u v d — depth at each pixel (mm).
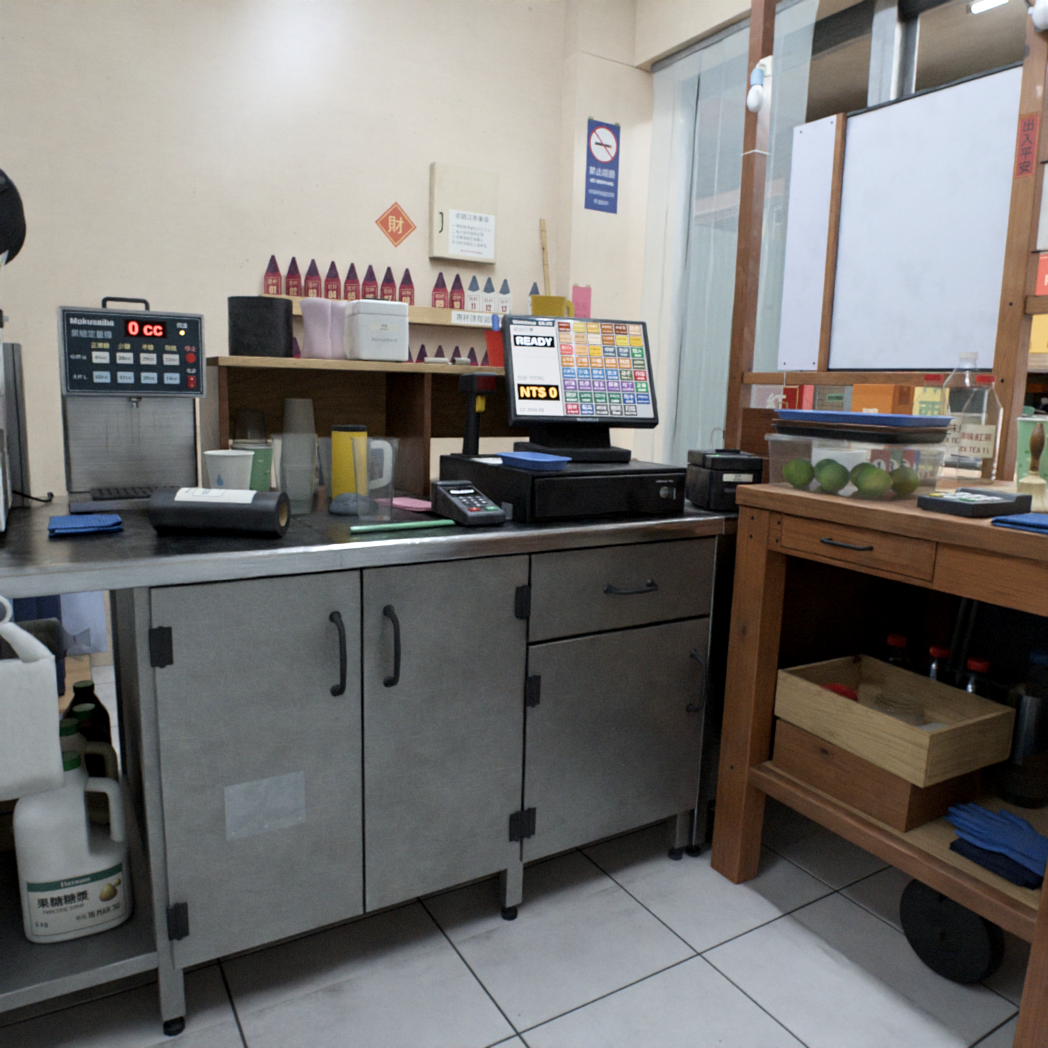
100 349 1423
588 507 1607
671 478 1707
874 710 1503
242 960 1493
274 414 1931
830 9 3029
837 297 2456
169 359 1482
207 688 1226
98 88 2715
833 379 2430
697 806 1853
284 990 1421
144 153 2821
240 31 2914
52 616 2412
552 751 1592
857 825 1495
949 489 1708
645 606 1658
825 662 1774
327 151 3145
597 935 1599
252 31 2935
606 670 1631
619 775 1696
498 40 3434
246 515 1315
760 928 1630
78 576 1099
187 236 2937
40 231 2697
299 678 1300
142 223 2854
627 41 3626
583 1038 1335
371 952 1530
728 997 1436
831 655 1930
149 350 1464
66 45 2645
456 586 1422
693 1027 1364
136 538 1295
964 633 2007
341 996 1413
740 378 2744
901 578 1386
